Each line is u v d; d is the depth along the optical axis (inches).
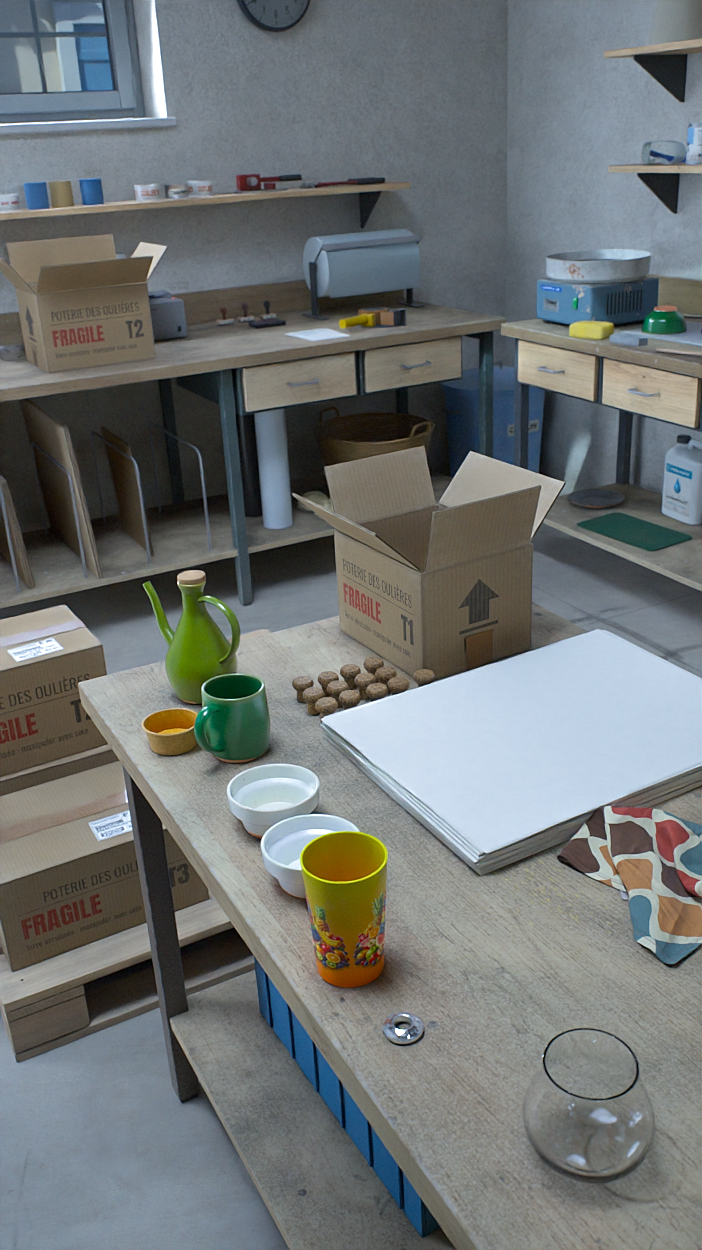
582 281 145.74
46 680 91.44
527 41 175.19
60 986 80.70
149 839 68.29
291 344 148.88
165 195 158.39
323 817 48.00
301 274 176.04
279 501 160.61
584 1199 32.48
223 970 88.08
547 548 173.97
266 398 147.58
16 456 164.46
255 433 162.93
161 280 165.85
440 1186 33.11
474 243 188.96
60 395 164.50
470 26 175.44
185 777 55.03
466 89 178.74
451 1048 38.04
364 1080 36.95
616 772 51.38
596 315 145.74
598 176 168.18
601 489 169.20
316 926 40.21
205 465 179.29
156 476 169.92
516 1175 33.33
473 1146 34.35
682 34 137.44
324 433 176.96
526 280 189.44
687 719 55.56
